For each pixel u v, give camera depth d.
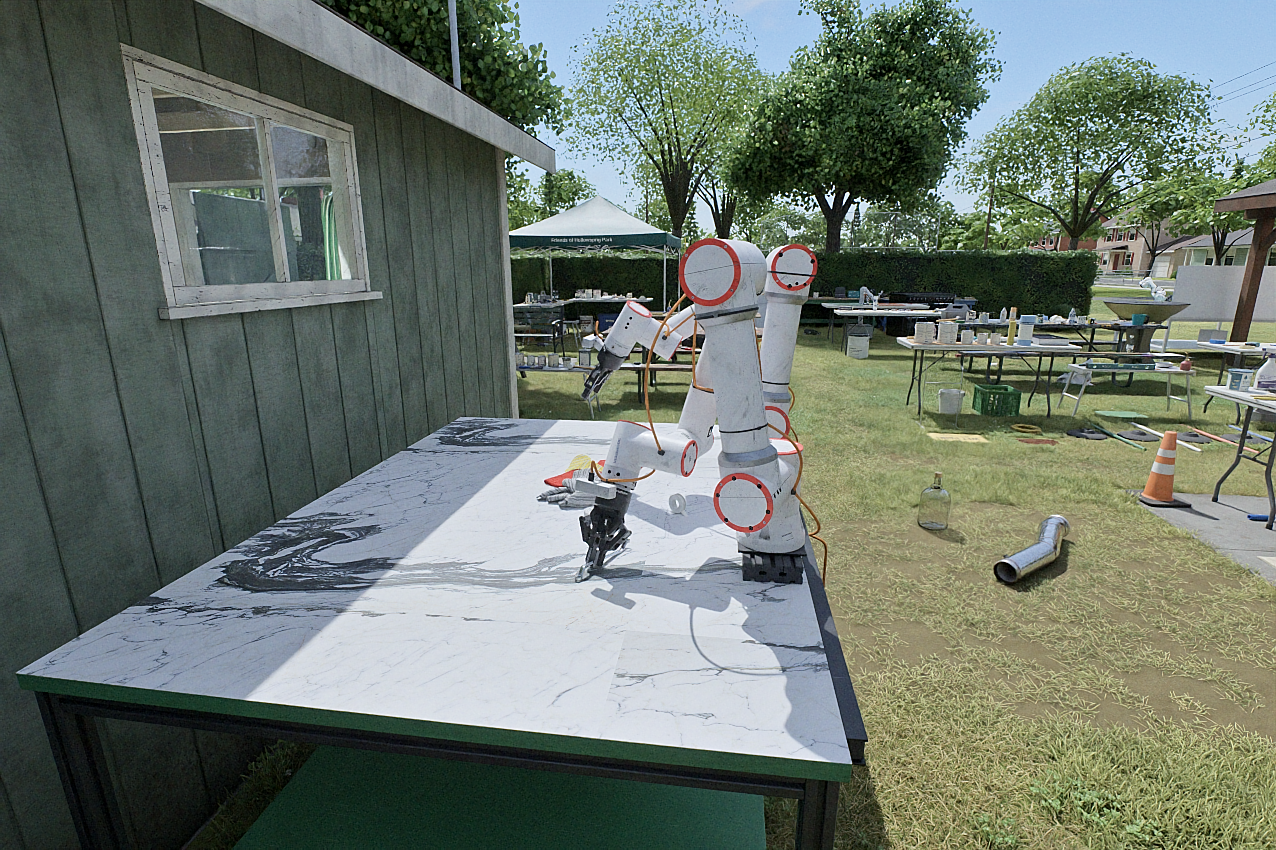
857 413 6.252
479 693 0.935
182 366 1.573
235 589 1.238
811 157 12.779
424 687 0.949
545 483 1.835
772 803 1.760
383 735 0.912
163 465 1.529
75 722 1.023
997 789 1.795
